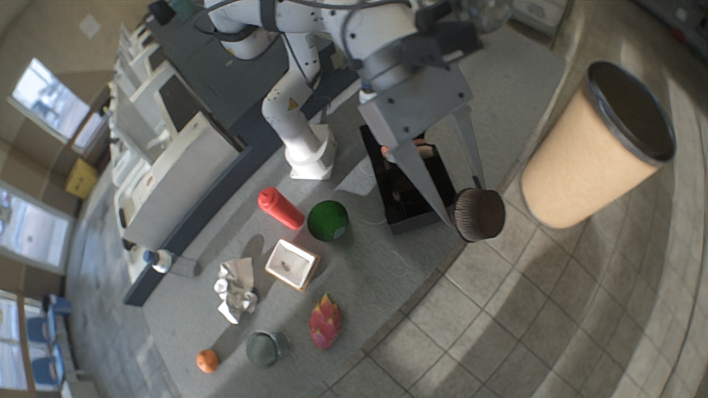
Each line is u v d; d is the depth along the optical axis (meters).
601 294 1.081
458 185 0.640
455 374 1.151
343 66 0.783
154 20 1.667
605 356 0.911
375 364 1.263
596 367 0.905
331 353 0.538
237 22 0.288
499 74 0.762
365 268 0.605
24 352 0.827
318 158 0.663
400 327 1.324
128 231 0.566
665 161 0.491
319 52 0.651
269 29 0.244
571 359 0.991
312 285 0.613
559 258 1.255
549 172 1.113
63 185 2.280
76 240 2.323
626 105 0.615
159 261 0.531
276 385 0.522
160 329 0.633
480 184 0.292
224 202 0.758
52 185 2.039
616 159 0.661
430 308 1.333
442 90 0.229
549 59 0.757
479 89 0.750
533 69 0.748
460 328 1.252
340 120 0.798
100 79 2.203
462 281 1.354
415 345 1.267
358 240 0.636
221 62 0.762
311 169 0.684
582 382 0.900
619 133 0.586
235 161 0.712
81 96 2.069
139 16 2.136
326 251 0.641
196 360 0.576
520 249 1.342
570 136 0.880
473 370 1.137
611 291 1.063
